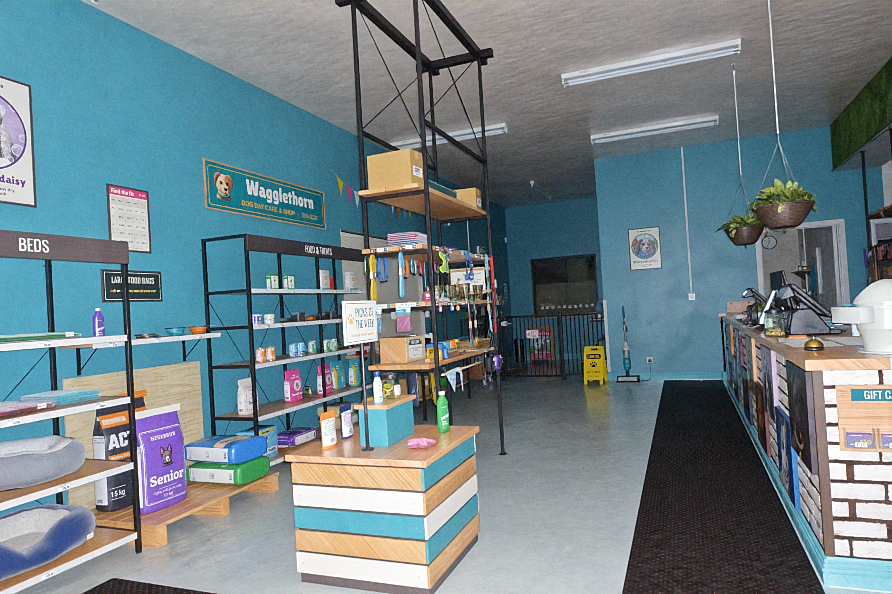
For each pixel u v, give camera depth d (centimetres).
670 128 739.2
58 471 290.9
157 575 294.7
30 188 347.2
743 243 550.3
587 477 414.7
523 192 1142.9
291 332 571.3
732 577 256.7
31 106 350.2
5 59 339.4
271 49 472.1
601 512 345.1
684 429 542.9
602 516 338.7
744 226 541.6
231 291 456.1
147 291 418.2
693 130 779.4
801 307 372.1
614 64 541.2
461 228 1041.0
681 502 353.0
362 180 391.6
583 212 1251.2
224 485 402.1
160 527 332.0
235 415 464.6
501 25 454.7
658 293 875.2
